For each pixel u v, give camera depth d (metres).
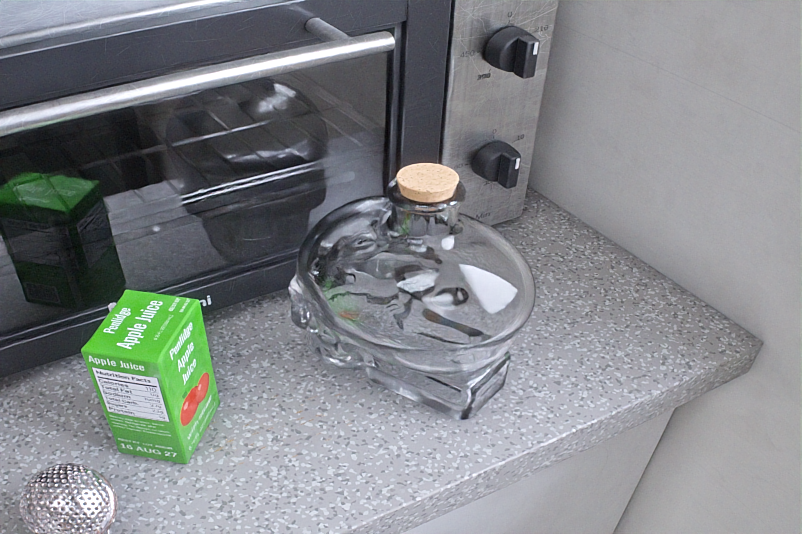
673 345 0.592
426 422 0.533
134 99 0.395
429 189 0.442
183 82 0.403
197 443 0.512
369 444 0.518
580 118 0.660
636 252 0.671
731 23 0.510
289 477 0.497
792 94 0.497
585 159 0.675
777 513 0.654
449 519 0.625
